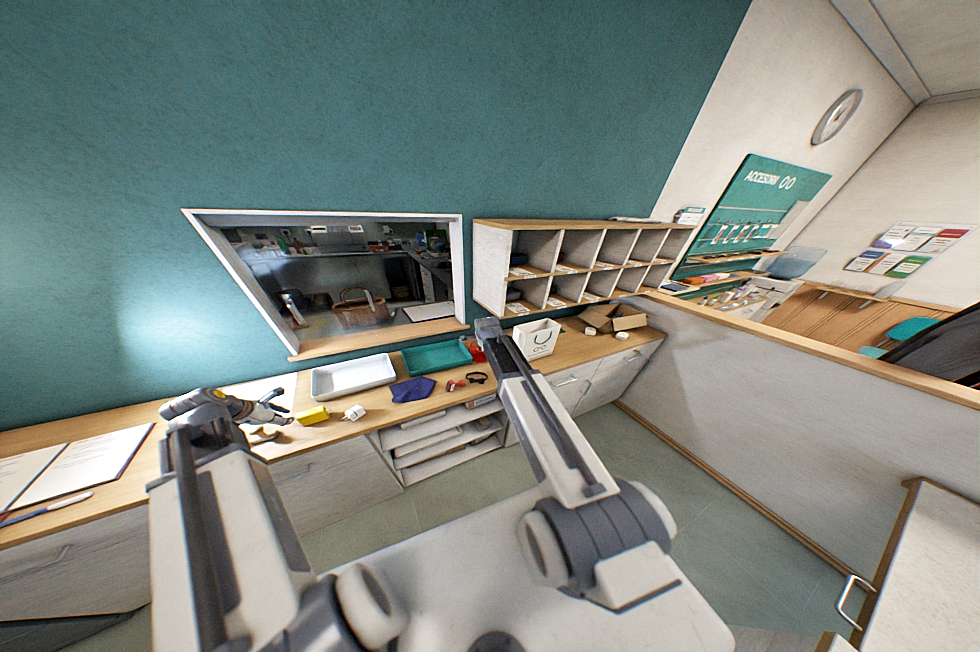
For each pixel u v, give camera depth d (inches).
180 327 28.23
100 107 17.66
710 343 48.62
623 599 9.29
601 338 52.12
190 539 9.35
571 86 29.60
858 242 84.12
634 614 12.59
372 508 47.53
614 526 11.02
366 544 42.60
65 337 24.62
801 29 38.09
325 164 24.68
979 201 66.40
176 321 27.70
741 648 24.27
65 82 16.57
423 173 28.79
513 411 17.33
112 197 20.40
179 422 15.24
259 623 8.26
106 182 19.81
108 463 24.23
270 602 8.69
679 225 41.68
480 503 49.13
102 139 18.51
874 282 83.85
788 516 46.35
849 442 36.87
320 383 36.02
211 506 11.04
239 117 20.57
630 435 65.32
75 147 18.24
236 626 8.18
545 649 11.48
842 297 90.47
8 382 24.94
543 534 10.94
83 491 22.26
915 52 49.65
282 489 30.09
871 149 75.04
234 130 20.89
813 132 56.65
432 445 47.24
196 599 8.04
